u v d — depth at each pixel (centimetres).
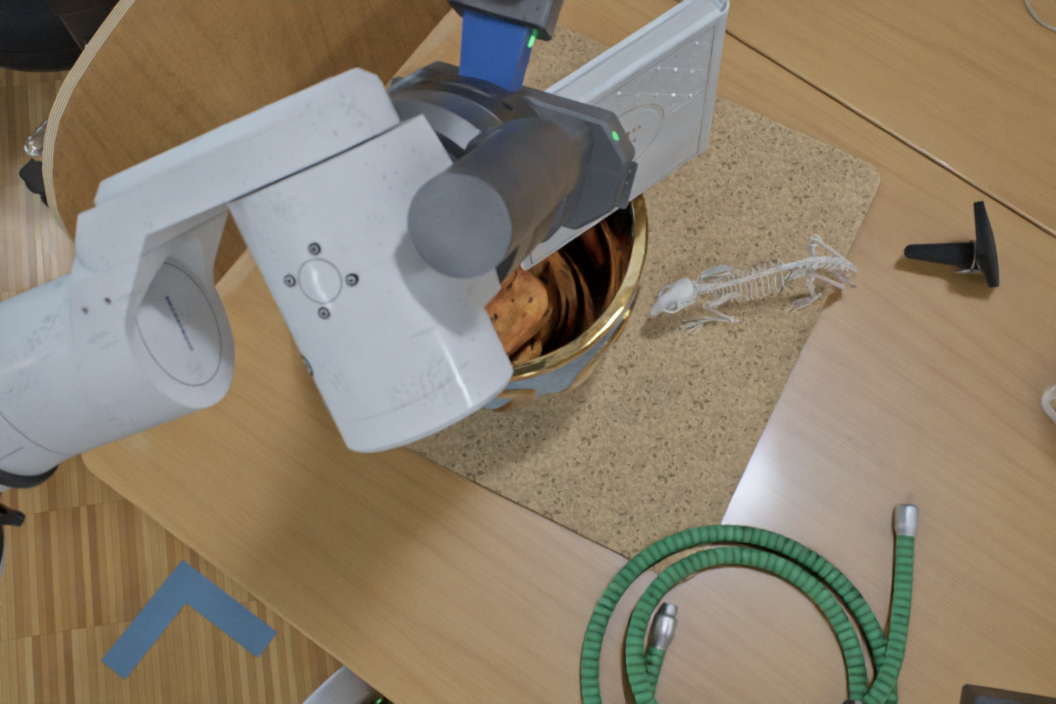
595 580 96.1
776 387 100.1
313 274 42.0
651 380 100.2
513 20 51.9
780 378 100.3
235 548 96.6
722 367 100.5
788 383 100.6
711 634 95.1
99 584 168.9
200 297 49.4
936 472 98.7
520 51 52.6
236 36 104.9
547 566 96.4
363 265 41.8
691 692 93.9
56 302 46.1
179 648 166.6
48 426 46.9
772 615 95.5
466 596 95.7
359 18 115.8
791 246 103.5
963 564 96.7
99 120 95.2
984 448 99.2
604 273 96.2
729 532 95.5
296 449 98.8
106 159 97.5
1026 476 98.6
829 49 109.0
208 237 48.4
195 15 99.6
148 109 99.9
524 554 96.6
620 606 95.6
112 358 44.9
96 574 169.2
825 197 104.7
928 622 95.4
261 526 97.1
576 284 98.9
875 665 94.5
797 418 99.8
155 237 43.7
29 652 166.3
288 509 97.5
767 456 98.9
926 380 100.8
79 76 91.6
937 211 104.9
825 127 107.0
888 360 101.2
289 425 99.3
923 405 100.2
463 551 96.7
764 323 101.6
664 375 100.3
